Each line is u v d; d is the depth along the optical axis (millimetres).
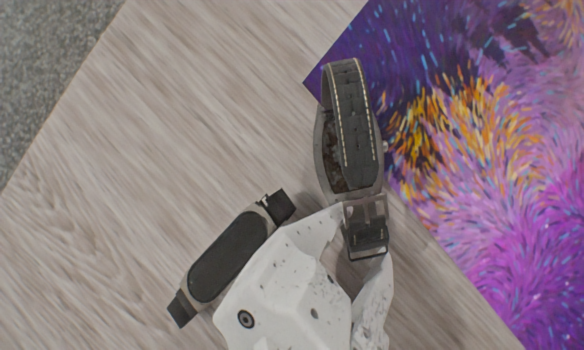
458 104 383
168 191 379
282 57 386
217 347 371
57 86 1216
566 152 382
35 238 375
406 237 378
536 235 377
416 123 382
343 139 305
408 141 381
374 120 366
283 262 269
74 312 372
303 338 253
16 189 378
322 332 254
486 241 376
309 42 387
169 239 376
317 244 298
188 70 385
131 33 387
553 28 388
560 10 390
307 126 383
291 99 384
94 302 372
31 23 1227
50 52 1222
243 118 383
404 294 375
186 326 372
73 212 377
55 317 371
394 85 384
